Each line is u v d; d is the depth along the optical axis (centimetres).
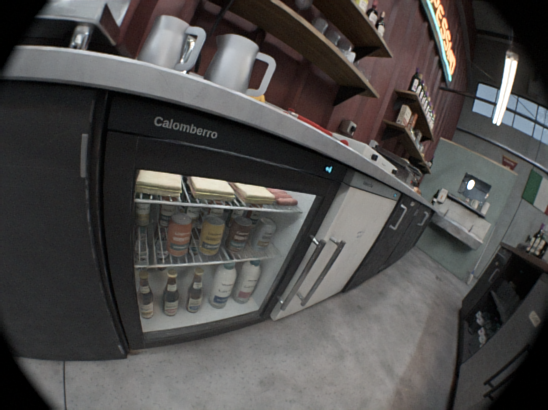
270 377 62.7
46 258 19.0
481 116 301.6
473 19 200.1
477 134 313.0
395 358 83.1
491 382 30.0
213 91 22.2
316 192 52.3
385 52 86.7
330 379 66.9
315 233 62.6
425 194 328.8
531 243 65.4
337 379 67.3
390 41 114.5
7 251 13.4
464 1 145.0
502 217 266.6
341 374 70.2
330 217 63.3
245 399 50.9
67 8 9.6
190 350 62.5
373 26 70.1
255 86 87.9
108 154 22.5
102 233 27.9
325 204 57.5
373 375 71.0
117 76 15.0
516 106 213.2
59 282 21.7
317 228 61.8
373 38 79.3
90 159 20.1
